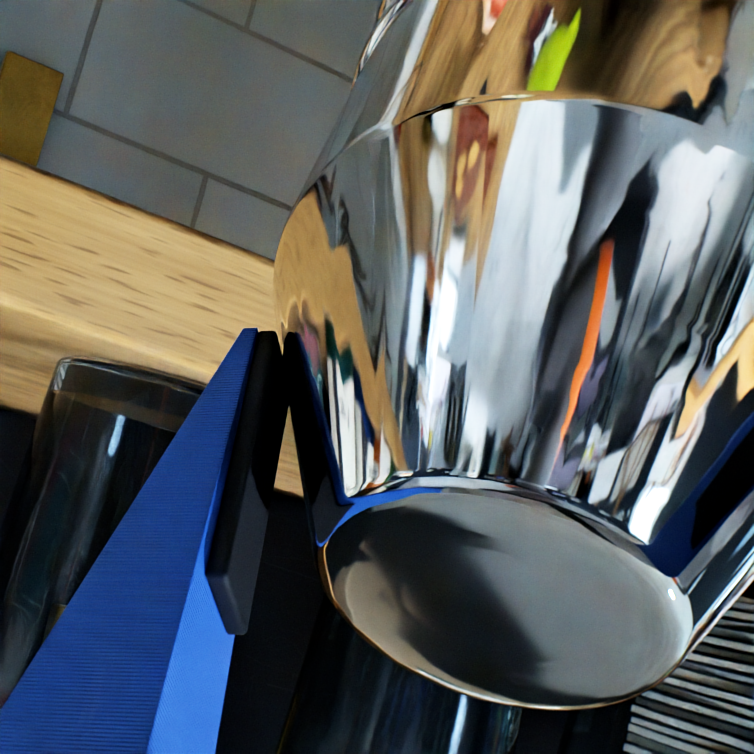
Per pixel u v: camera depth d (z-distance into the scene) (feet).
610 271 0.358
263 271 1.035
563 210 0.366
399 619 0.404
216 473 0.400
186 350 1.003
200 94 2.060
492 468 0.347
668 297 0.356
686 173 0.365
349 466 0.377
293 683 2.134
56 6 1.954
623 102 0.374
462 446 0.352
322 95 2.162
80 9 1.971
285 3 2.135
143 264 0.988
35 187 0.951
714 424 0.353
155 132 2.023
